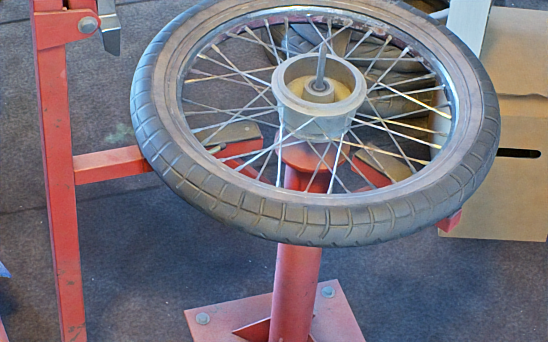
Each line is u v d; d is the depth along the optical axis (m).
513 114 2.329
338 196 1.692
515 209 2.510
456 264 2.519
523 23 2.514
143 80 1.826
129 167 1.816
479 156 1.755
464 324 2.407
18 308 2.367
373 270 2.495
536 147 2.385
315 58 1.876
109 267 2.458
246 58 2.949
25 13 3.029
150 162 1.753
